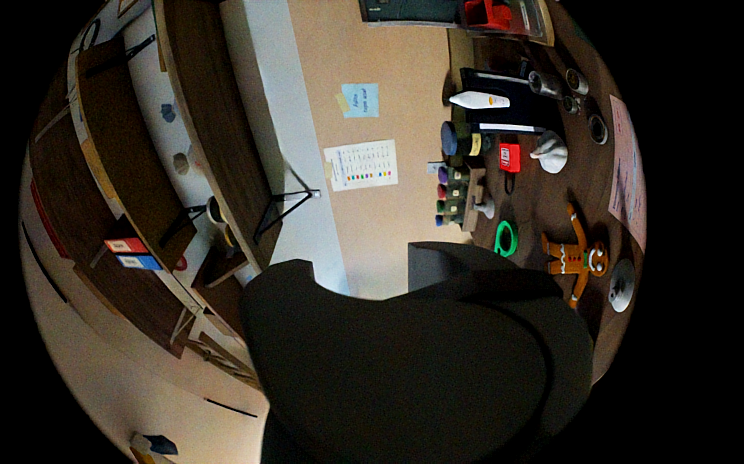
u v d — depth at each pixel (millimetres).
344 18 363
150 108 486
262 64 432
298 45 405
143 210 523
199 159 366
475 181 452
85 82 254
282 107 496
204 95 347
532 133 223
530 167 272
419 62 407
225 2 329
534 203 273
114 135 404
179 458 866
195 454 1076
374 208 652
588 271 147
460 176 460
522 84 197
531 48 177
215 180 392
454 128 383
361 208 655
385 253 758
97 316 840
